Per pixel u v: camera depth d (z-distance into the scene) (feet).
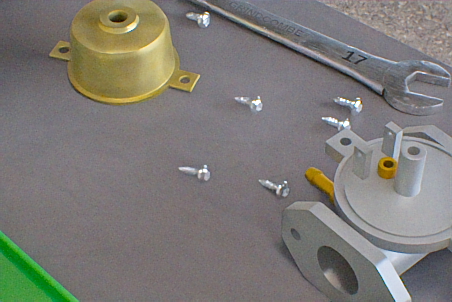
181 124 1.777
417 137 1.553
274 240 1.596
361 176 1.455
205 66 1.882
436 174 1.465
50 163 1.716
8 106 1.813
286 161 1.713
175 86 1.837
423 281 1.538
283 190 1.645
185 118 1.788
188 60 1.894
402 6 6.582
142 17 1.808
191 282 1.541
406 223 1.402
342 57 1.861
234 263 1.565
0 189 1.676
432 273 1.548
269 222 1.621
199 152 1.730
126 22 1.783
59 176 1.695
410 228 1.396
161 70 1.817
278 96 1.824
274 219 1.626
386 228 1.396
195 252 1.581
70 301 1.458
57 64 1.890
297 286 1.534
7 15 1.992
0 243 1.552
